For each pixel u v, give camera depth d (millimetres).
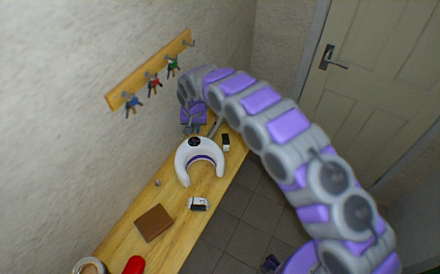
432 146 1219
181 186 905
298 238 1634
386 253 374
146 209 850
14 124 390
